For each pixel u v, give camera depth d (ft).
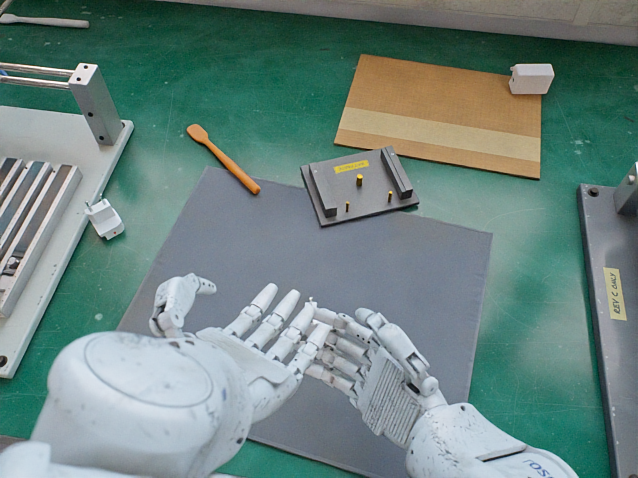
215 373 0.911
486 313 2.162
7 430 1.915
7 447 2.260
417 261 2.281
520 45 3.081
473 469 1.265
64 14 3.247
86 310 2.172
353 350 1.793
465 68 2.973
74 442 0.710
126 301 2.194
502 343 2.092
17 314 2.112
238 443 1.029
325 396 1.967
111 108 2.525
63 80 2.924
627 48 3.064
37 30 3.163
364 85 2.879
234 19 3.218
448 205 2.457
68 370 0.732
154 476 0.739
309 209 2.431
